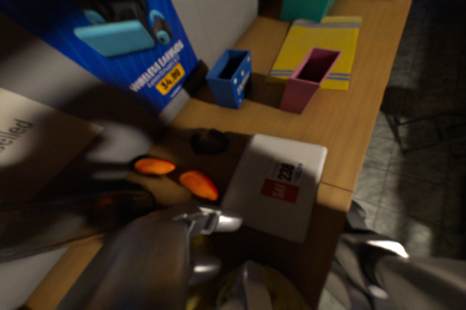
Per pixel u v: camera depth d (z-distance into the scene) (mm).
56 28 139
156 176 287
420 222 884
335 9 418
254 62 377
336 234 212
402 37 1478
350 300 318
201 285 147
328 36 374
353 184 235
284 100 273
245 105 326
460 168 966
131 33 192
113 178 270
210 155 289
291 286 155
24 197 174
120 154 260
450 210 887
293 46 377
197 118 330
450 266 169
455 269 163
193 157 293
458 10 1521
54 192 199
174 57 266
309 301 189
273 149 231
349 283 336
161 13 213
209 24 303
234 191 213
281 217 192
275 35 408
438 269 168
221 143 297
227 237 229
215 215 129
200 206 128
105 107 206
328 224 219
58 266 246
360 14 395
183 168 286
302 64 235
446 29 1443
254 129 299
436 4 1599
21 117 145
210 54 348
